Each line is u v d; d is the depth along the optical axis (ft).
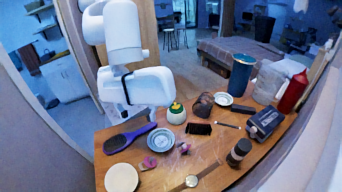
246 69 1.499
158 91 0.742
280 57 4.937
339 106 0.323
